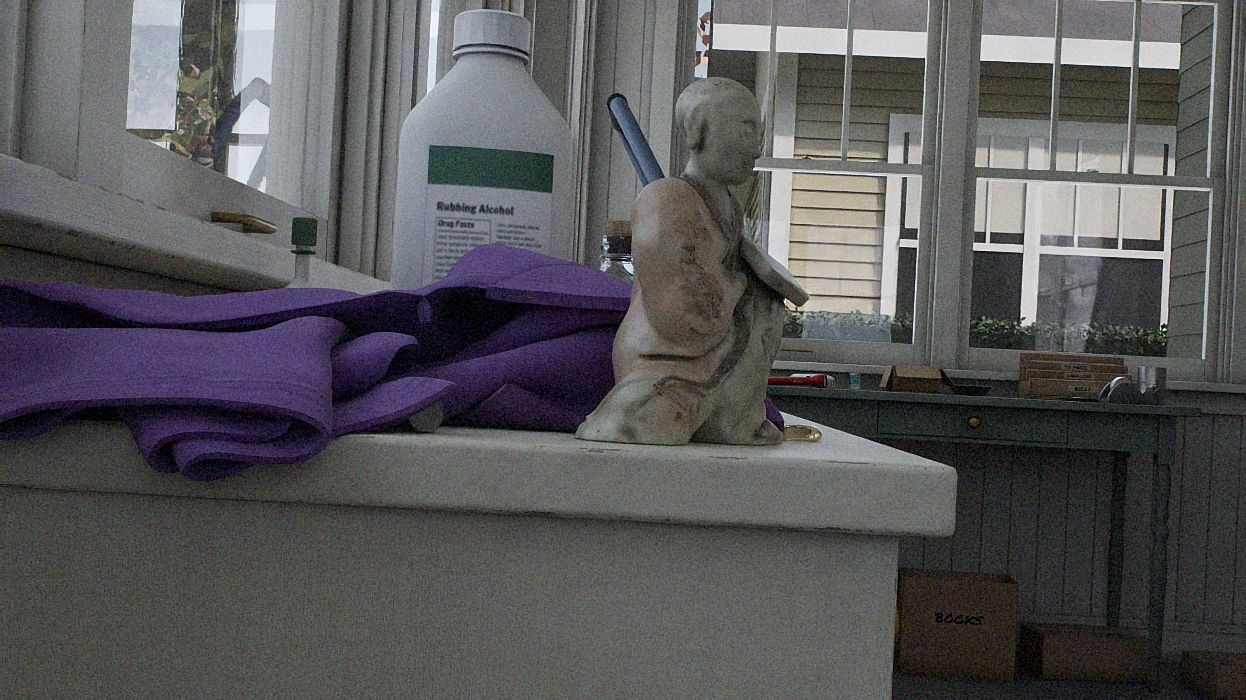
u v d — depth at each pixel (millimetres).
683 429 524
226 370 482
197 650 498
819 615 490
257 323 587
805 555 490
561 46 3935
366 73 1677
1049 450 4738
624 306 581
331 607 496
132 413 475
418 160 716
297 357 499
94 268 859
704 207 545
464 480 483
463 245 712
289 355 500
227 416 467
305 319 539
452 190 713
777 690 490
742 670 490
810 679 489
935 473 477
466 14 732
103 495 500
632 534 493
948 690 4078
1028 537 4737
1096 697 4087
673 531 492
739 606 491
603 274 626
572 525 493
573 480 482
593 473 481
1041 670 4318
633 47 4811
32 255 778
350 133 1677
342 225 1676
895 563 489
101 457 488
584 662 493
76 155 824
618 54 4812
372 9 1680
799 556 490
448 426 588
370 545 496
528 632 493
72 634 500
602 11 4817
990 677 4265
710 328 536
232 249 910
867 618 489
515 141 719
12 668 500
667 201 539
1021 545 4737
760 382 562
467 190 714
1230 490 4713
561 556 493
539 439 515
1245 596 4706
